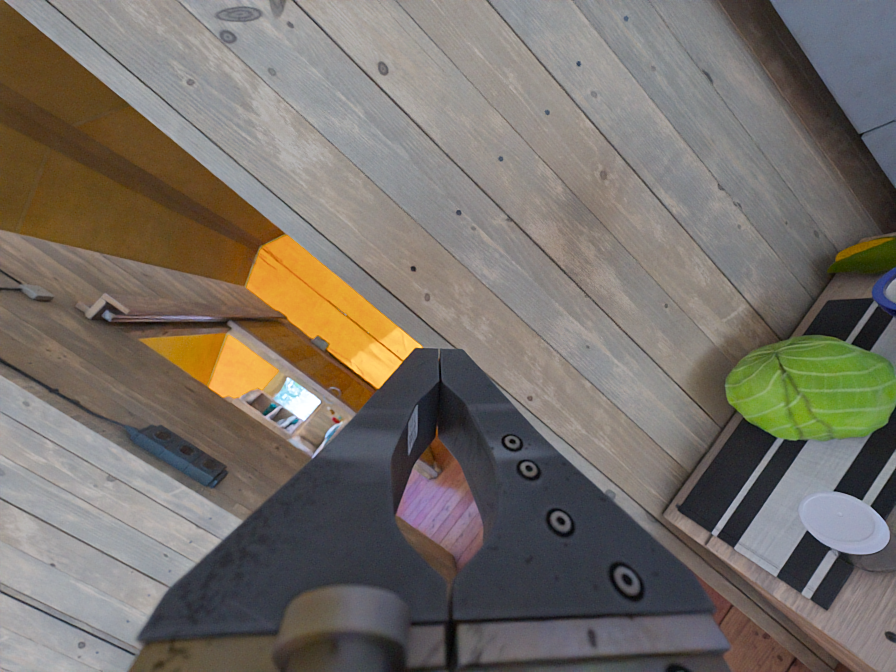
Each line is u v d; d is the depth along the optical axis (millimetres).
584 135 433
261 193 357
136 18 328
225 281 3115
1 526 835
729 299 497
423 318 404
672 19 449
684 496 480
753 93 484
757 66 482
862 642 287
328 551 50
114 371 1098
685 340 485
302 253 3630
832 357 349
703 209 478
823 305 510
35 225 1472
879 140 458
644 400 476
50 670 876
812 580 329
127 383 1093
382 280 391
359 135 376
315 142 367
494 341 424
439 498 2212
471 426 83
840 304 487
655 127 454
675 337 481
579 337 449
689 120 464
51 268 1343
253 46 349
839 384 335
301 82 361
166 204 2120
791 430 365
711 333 494
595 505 61
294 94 360
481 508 81
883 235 511
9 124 1272
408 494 2686
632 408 473
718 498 441
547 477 66
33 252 1351
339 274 378
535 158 421
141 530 899
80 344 1095
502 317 424
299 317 3658
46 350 979
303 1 357
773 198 502
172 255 2301
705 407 500
